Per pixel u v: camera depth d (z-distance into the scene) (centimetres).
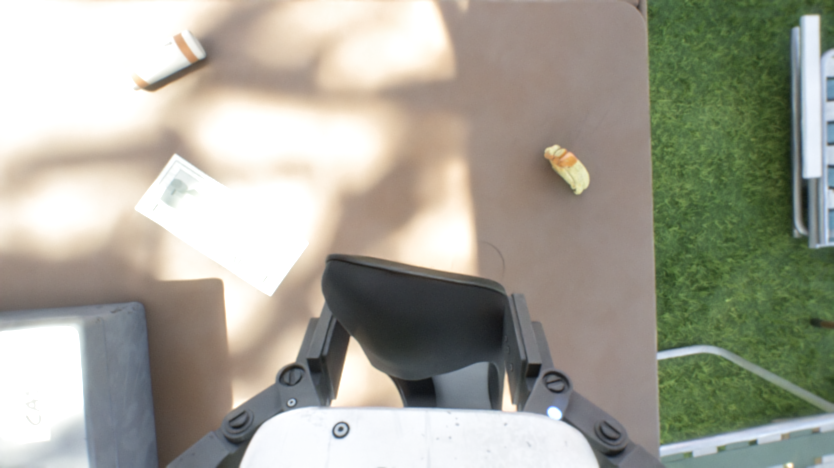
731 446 81.3
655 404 46.2
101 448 32.5
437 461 10.7
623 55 44.3
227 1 39.7
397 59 41.7
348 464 10.7
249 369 41.2
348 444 11.1
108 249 39.4
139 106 39.2
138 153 39.3
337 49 41.0
